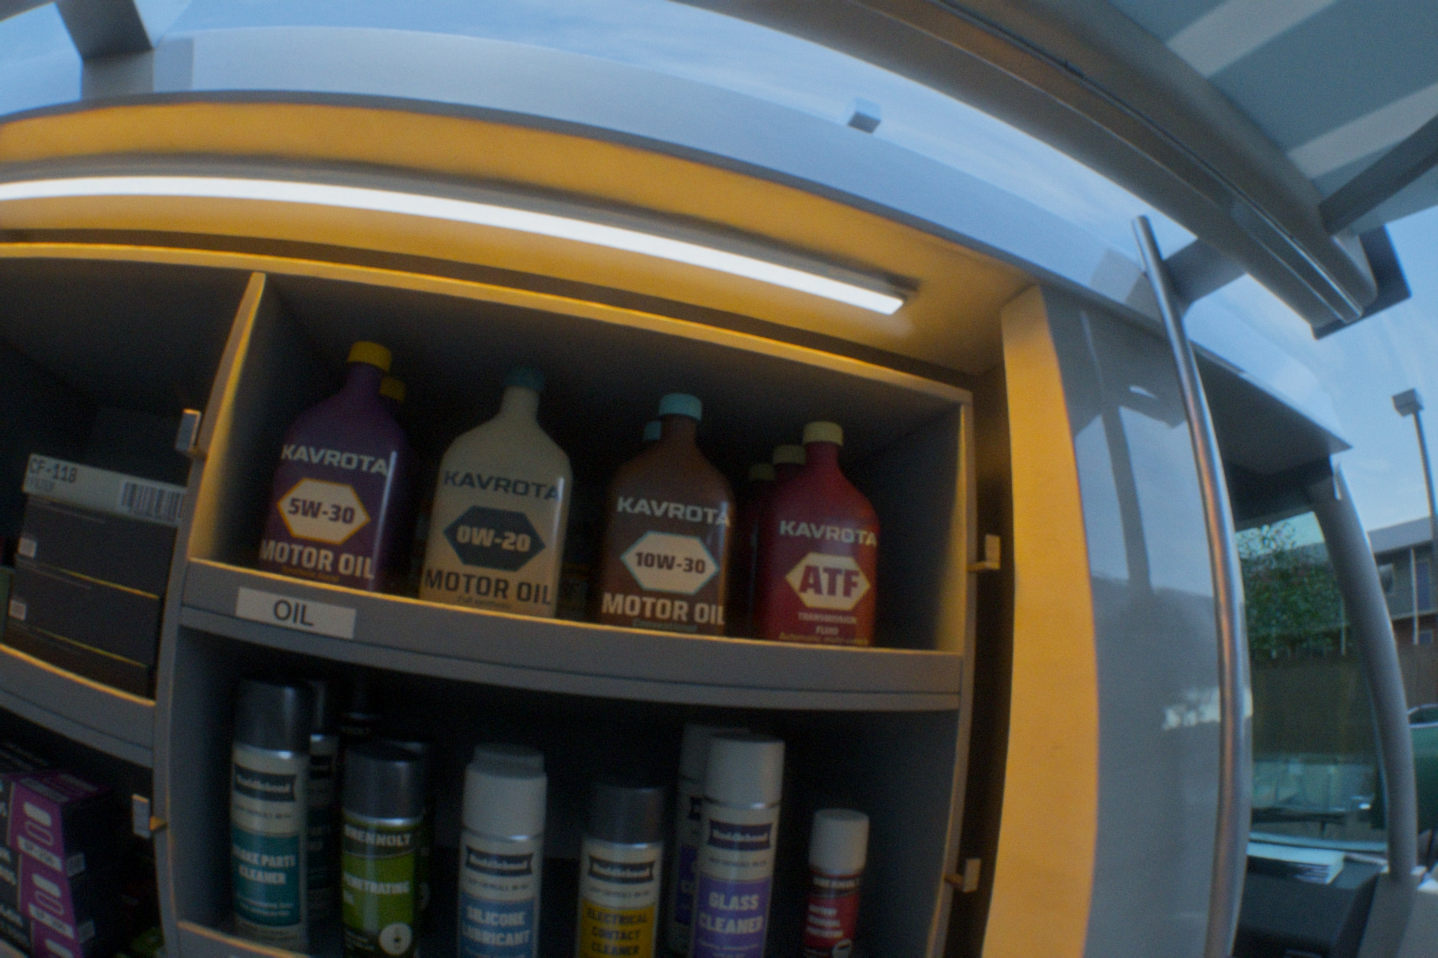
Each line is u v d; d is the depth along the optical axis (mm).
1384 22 216
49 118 281
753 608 536
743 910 437
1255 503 1019
